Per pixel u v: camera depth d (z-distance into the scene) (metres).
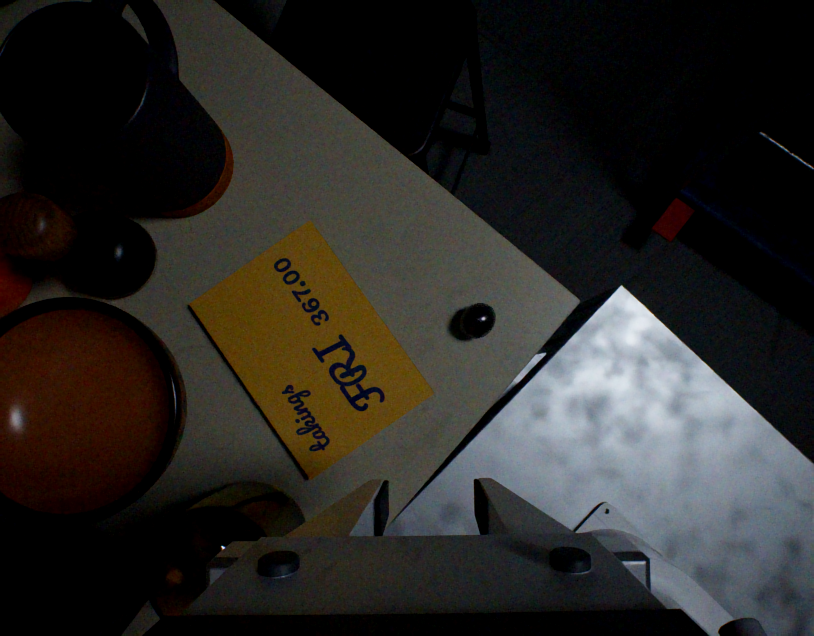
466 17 0.646
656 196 1.119
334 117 0.370
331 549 0.078
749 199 0.929
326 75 0.642
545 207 1.119
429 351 0.359
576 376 0.460
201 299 0.352
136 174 0.287
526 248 1.113
